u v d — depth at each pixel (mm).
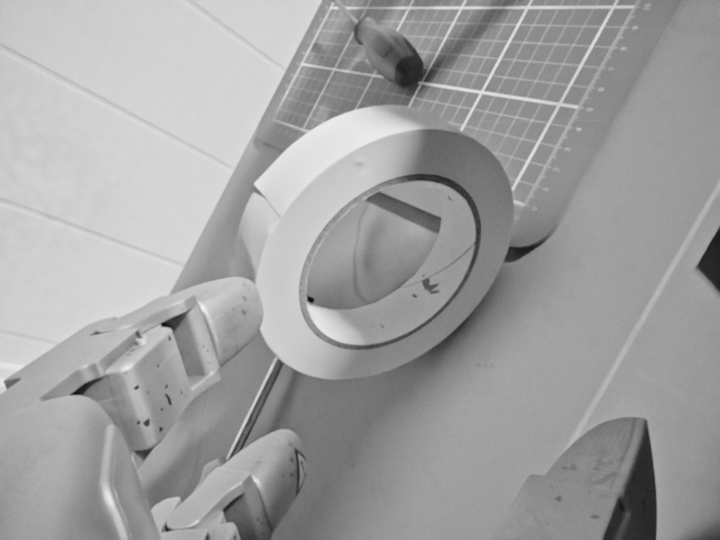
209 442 369
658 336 285
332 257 345
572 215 240
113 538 72
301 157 191
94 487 75
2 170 405
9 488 70
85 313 475
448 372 257
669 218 212
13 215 419
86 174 437
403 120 194
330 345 227
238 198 455
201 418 385
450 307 249
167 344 132
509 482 221
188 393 137
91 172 439
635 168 228
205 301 156
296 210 184
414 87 339
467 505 230
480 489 228
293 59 461
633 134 233
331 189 186
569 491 87
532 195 253
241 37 468
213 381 156
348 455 283
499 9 310
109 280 476
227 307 162
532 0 294
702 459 403
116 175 450
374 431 276
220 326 157
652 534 94
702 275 290
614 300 216
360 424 284
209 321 155
